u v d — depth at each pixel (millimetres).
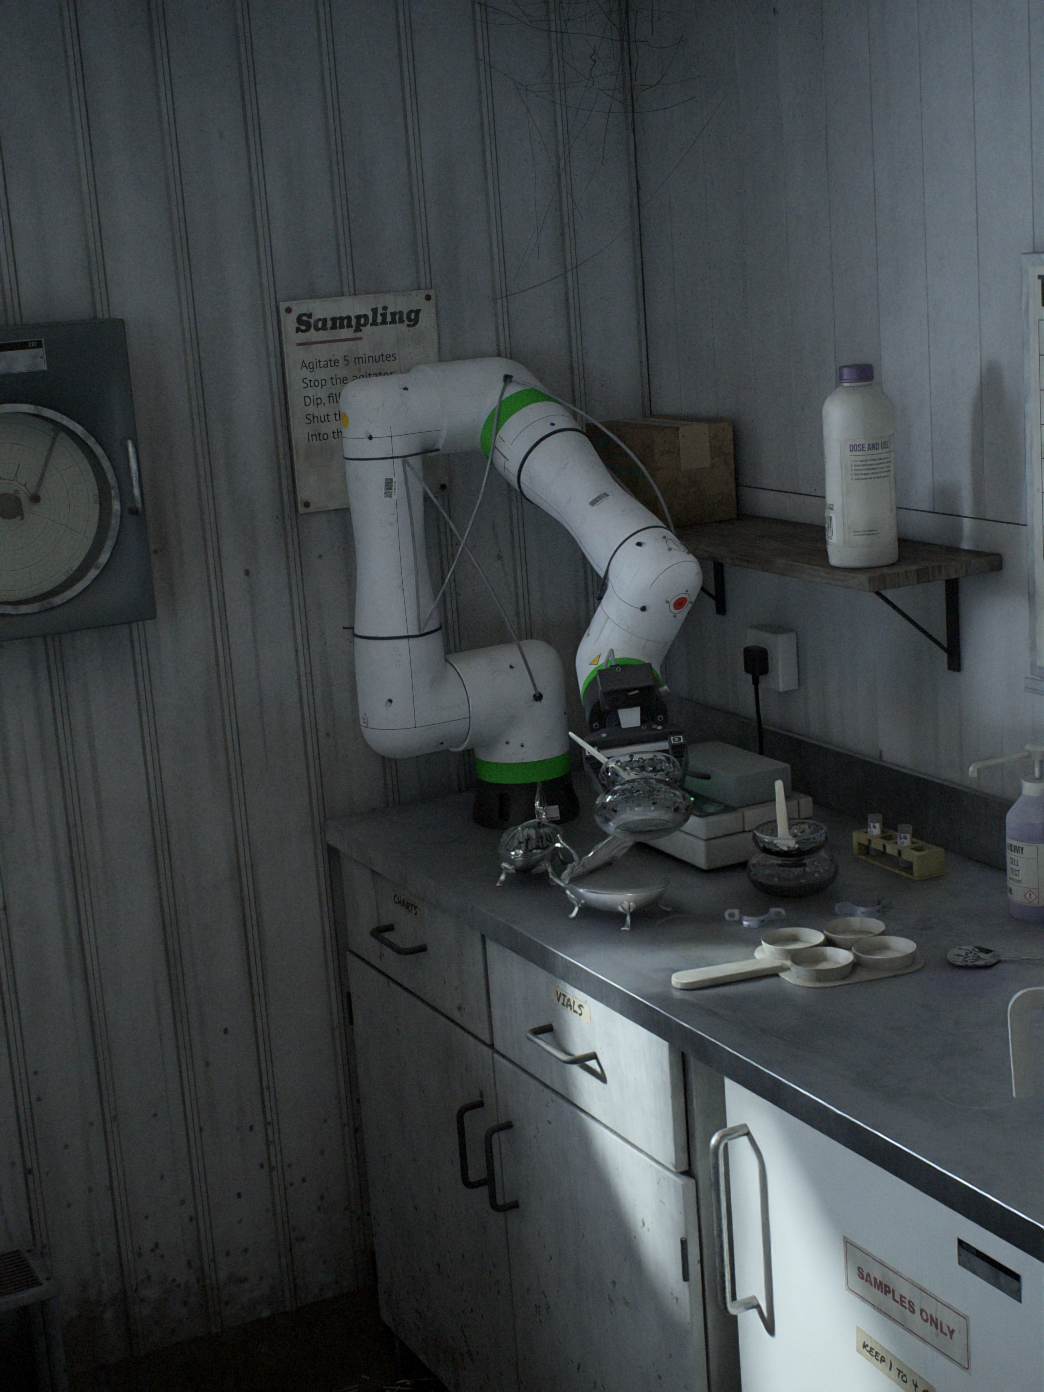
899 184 2718
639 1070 2437
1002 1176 1889
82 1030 3105
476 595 3279
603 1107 2536
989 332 2608
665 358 3295
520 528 3290
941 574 2614
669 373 3292
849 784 3007
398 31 3080
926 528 2781
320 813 3215
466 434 2938
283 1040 3251
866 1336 2161
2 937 3025
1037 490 2554
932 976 2381
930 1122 2009
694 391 3235
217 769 3135
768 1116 2266
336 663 3193
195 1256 3242
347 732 3219
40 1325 3084
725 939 2550
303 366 3088
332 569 3167
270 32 2998
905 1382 2110
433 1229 3100
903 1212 2066
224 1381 3298
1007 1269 1930
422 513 2943
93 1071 3122
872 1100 2067
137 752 3076
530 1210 2777
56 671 3000
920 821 2871
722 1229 2312
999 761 2489
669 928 2603
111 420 2853
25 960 3050
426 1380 3364
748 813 2809
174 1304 3239
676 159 3176
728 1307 2332
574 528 2808
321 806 3214
